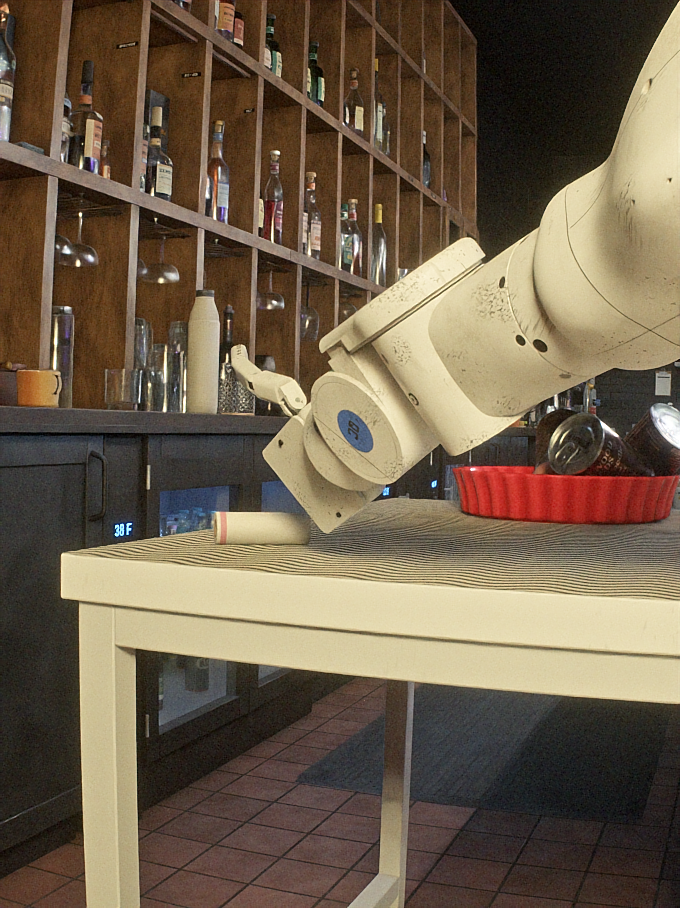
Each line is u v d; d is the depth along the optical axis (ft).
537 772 8.789
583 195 1.464
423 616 2.290
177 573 2.510
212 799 8.027
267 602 2.425
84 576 2.609
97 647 2.638
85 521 6.760
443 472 14.660
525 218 29.286
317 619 2.381
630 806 7.870
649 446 4.019
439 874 6.661
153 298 9.513
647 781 8.487
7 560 6.026
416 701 11.208
